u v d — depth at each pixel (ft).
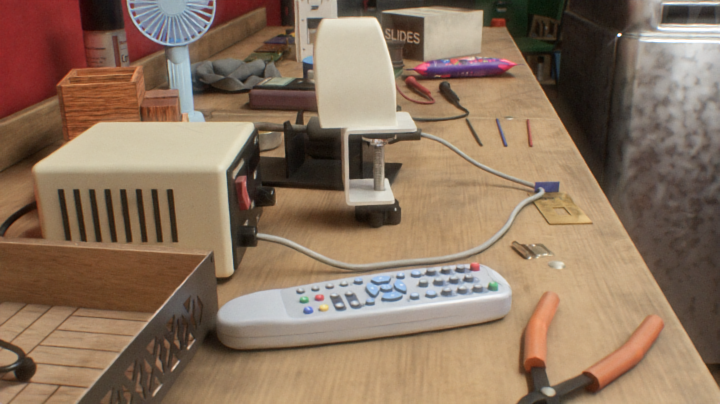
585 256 1.937
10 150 2.707
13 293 1.664
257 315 1.507
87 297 1.635
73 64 3.286
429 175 2.581
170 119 2.599
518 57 4.887
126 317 1.604
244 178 1.782
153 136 1.936
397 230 2.115
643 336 1.480
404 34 4.841
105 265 1.599
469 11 4.920
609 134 6.068
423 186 2.472
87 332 1.549
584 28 6.822
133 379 1.240
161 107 2.580
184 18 2.935
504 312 1.608
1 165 2.653
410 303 1.555
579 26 6.997
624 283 1.789
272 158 2.721
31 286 1.650
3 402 1.319
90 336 1.531
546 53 14.313
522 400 1.299
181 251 1.567
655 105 5.788
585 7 6.962
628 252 1.958
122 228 1.750
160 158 1.749
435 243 2.026
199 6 2.932
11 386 1.365
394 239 2.054
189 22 2.980
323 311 1.527
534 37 17.607
